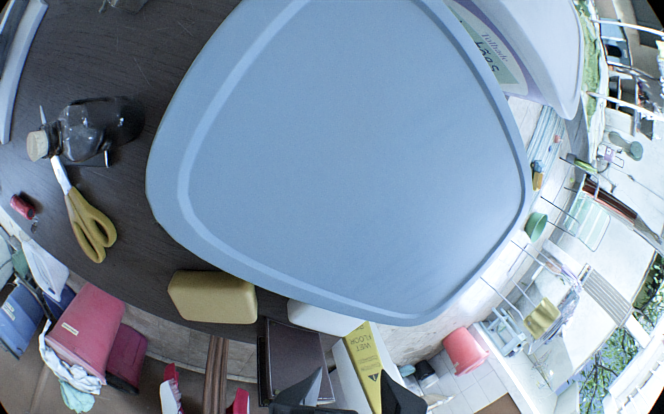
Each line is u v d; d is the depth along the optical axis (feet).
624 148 3.710
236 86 0.168
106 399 2.074
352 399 3.220
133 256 0.553
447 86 0.204
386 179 0.244
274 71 0.169
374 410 2.288
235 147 0.194
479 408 5.245
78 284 3.000
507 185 0.300
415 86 0.199
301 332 0.848
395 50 0.178
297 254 0.265
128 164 0.432
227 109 0.175
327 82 0.184
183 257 0.600
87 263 0.507
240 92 0.171
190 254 0.601
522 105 3.396
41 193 0.319
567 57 0.195
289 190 0.226
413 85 0.199
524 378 5.021
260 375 0.670
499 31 0.218
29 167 0.250
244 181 0.211
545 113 3.609
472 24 0.250
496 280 6.661
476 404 5.512
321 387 0.636
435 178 0.258
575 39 0.168
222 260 0.240
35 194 0.303
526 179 0.300
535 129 3.771
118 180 0.439
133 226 0.511
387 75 0.190
